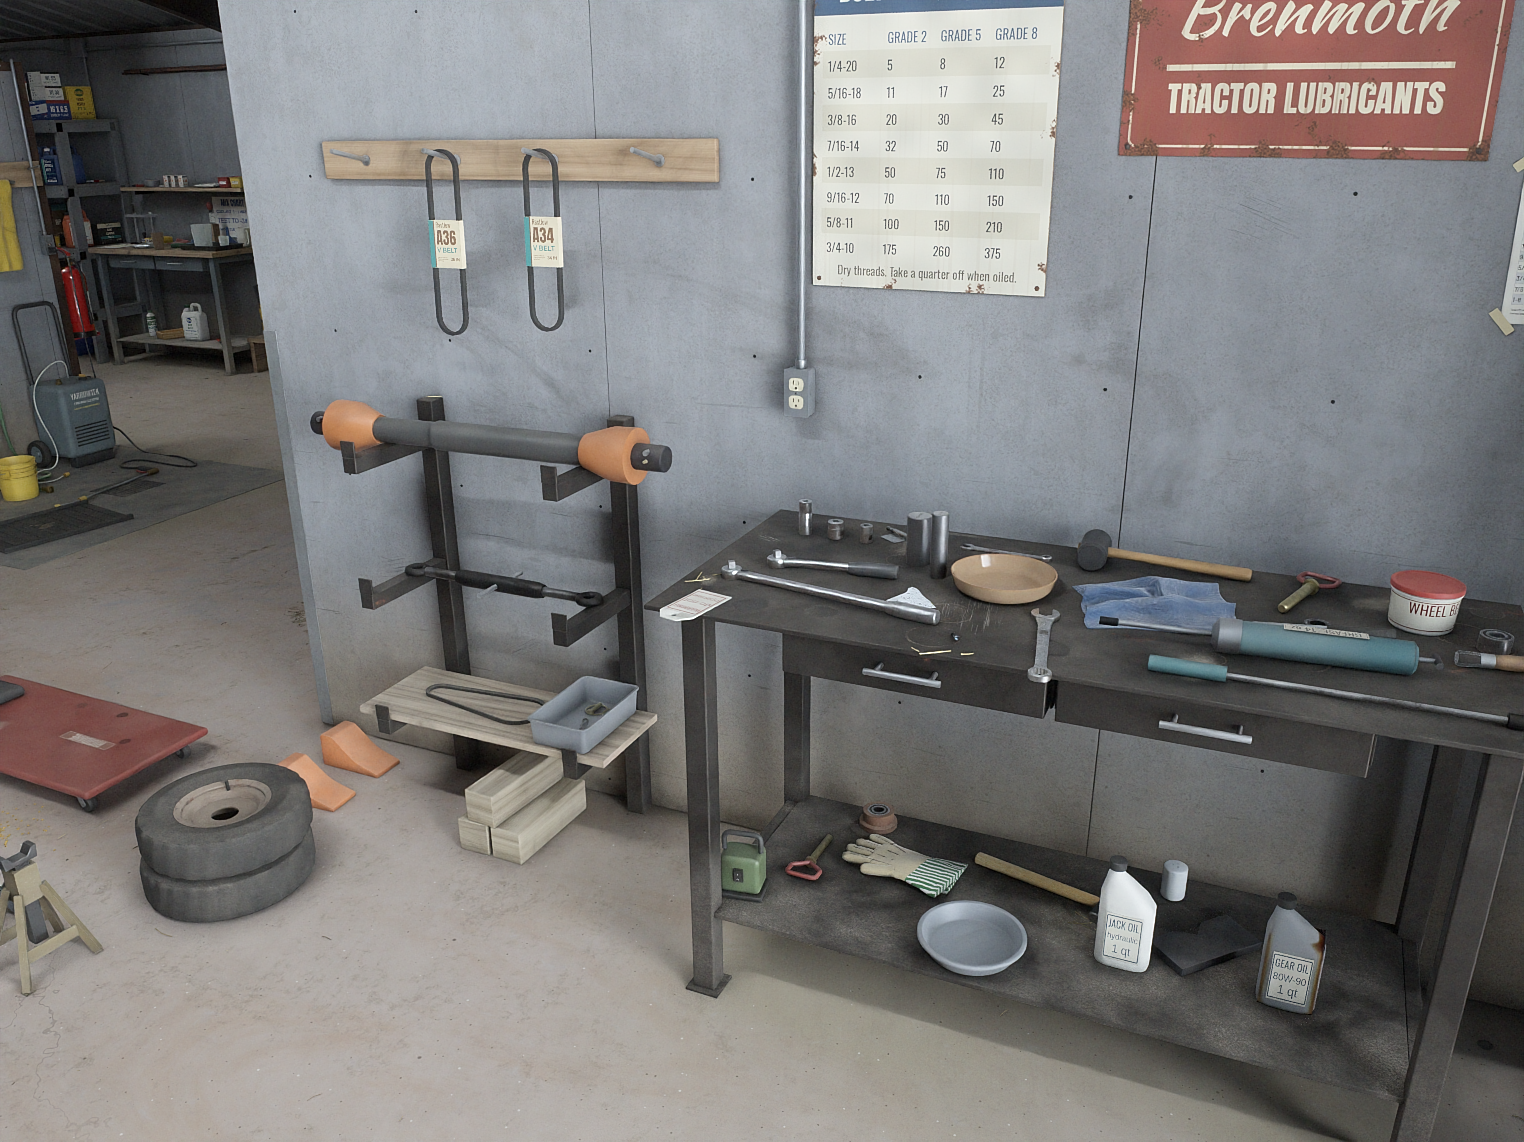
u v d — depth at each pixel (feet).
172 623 14.824
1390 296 7.091
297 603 15.411
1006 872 8.597
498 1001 8.402
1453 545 7.387
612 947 8.949
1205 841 8.708
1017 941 7.835
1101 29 7.268
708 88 8.415
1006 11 7.439
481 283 9.734
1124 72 7.294
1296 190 7.116
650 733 10.530
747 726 10.071
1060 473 8.273
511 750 11.296
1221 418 7.717
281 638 14.367
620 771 10.817
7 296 21.142
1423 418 7.229
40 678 13.366
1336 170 6.995
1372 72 6.754
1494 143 6.628
